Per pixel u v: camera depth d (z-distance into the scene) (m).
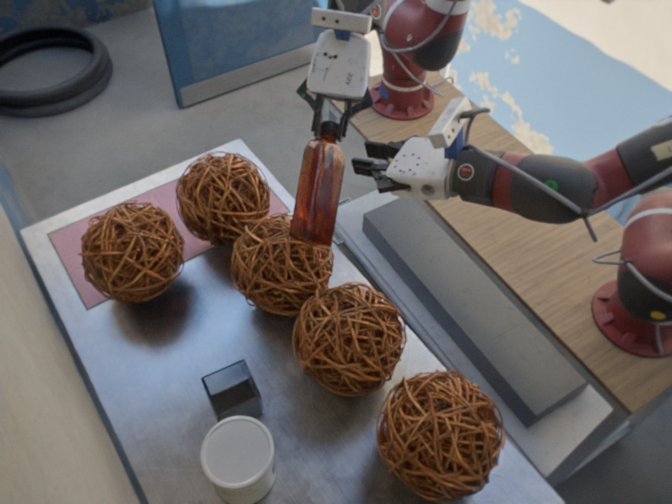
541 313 1.331
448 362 1.879
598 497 1.758
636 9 1.629
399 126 1.738
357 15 0.863
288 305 1.031
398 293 2.027
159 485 0.930
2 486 0.340
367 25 0.866
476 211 1.527
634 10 1.635
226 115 2.856
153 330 1.108
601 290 1.363
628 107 1.786
